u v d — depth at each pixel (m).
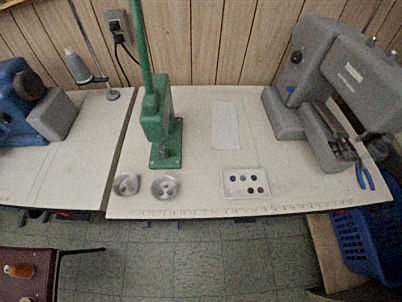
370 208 0.905
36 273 0.515
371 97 0.237
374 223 0.815
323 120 0.413
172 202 0.393
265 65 0.615
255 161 0.458
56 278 0.556
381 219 0.861
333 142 0.369
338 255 0.772
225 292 0.849
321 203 0.390
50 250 0.573
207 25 0.493
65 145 0.484
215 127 0.526
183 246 0.985
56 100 0.454
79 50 0.533
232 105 0.585
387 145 0.907
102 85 0.668
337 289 0.680
